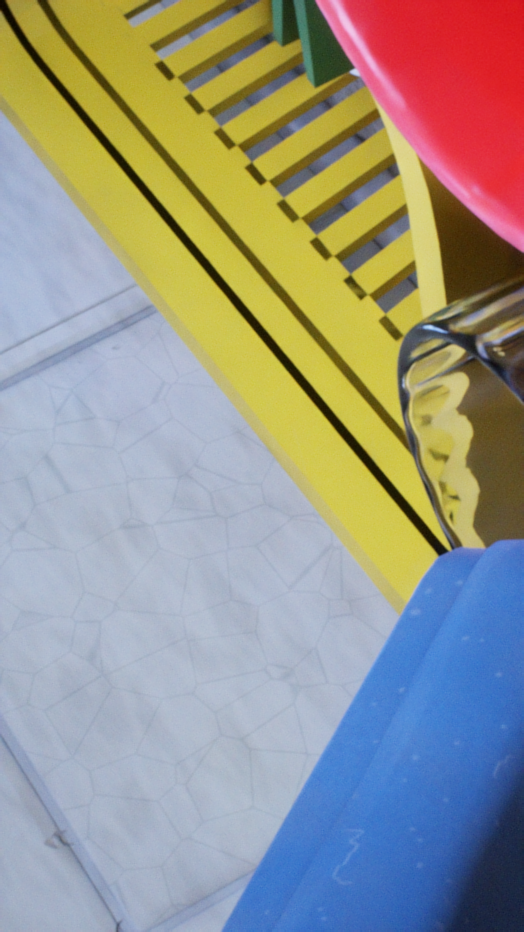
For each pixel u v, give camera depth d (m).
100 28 0.578
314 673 0.551
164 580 0.572
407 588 0.471
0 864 0.531
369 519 0.483
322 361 0.507
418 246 0.371
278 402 0.504
